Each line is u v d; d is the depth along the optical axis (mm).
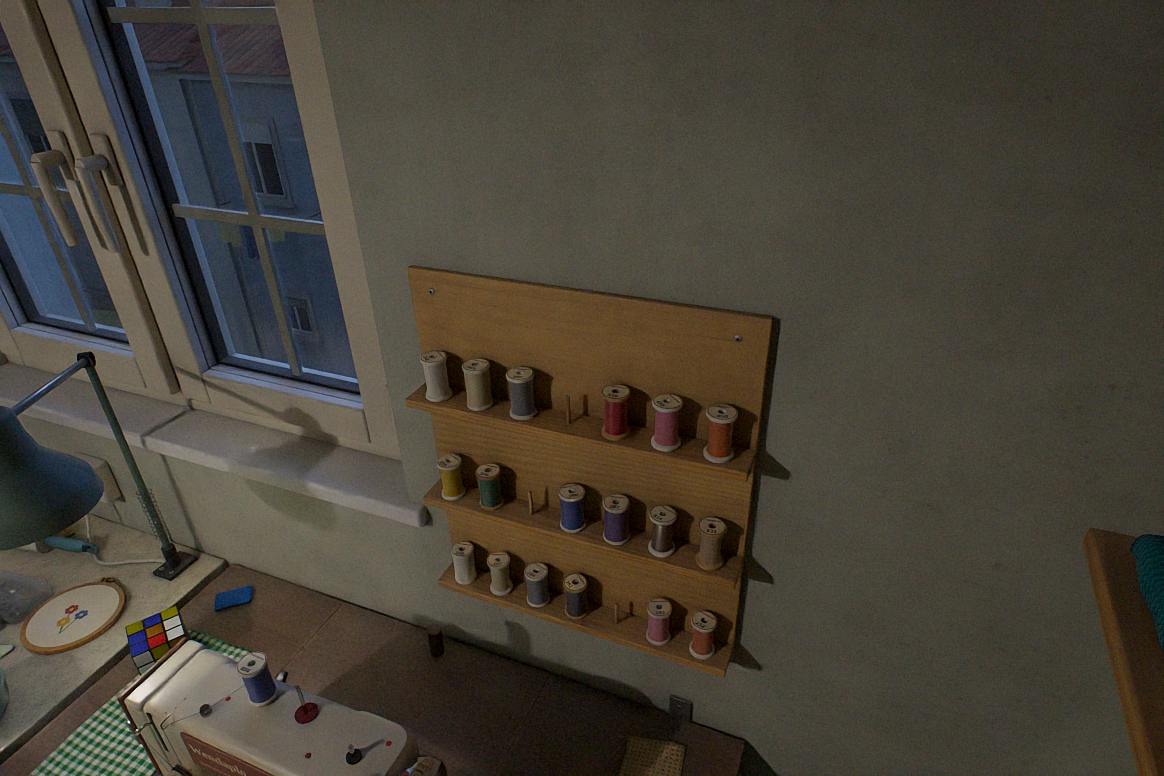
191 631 1196
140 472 1311
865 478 736
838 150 597
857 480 740
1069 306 587
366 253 851
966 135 557
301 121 861
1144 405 601
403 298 862
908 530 745
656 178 669
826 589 825
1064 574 702
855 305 654
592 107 660
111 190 1051
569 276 757
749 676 945
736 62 595
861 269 636
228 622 1213
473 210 764
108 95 973
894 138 577
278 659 1145
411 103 731
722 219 663
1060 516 675
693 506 827
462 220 775
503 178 731
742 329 695
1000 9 513
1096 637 721
